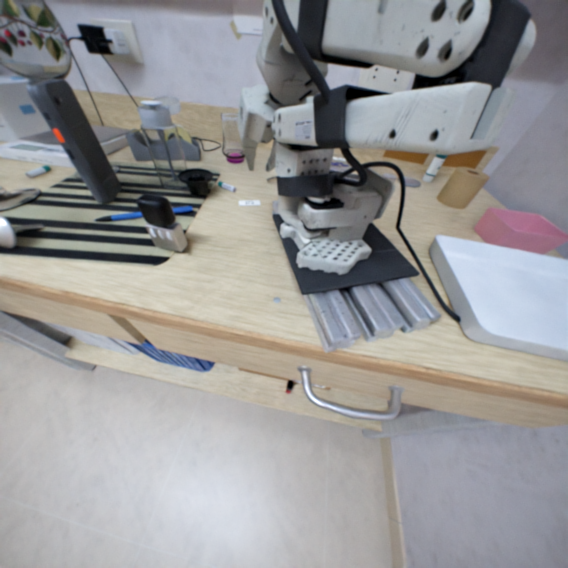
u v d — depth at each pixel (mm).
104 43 480
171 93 568
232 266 262
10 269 228
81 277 230
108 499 669
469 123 81
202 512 671
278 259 279
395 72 455
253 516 675
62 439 762
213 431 826
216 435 818
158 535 627
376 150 567
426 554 528
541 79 425
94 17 477
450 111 78
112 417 825
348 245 229
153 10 454
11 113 462
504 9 66
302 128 138
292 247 243
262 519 672
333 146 128
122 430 800
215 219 332
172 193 372
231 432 829
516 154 505
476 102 76
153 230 240
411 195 465
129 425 813
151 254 260
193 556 606
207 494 702
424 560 530
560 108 422
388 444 786
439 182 542
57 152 410
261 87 204
